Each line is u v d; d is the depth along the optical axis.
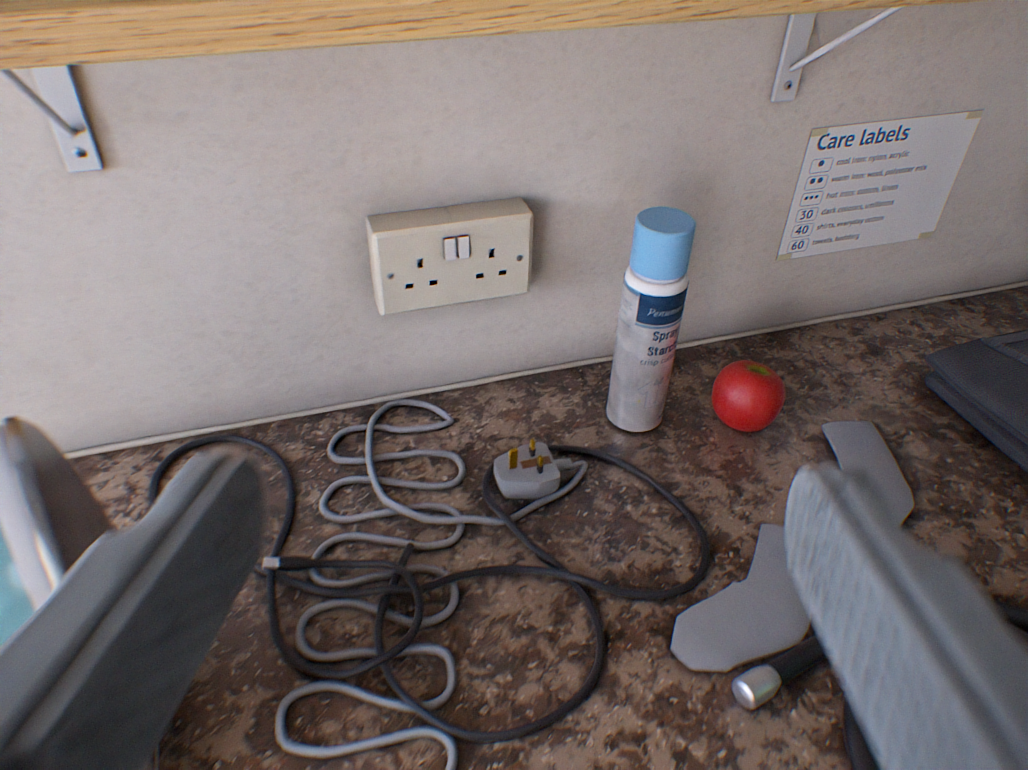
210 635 0.126
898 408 0.827
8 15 0.317
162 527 0.118
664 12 0.397
